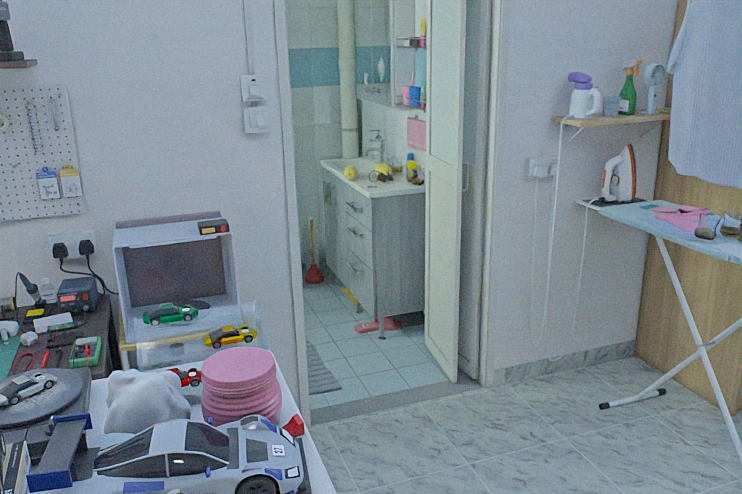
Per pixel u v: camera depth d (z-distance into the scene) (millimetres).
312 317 3774
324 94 4356
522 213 2779
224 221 2048
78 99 2064
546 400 2880
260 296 2479
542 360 3060
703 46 2369
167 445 642
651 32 2729
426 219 3151
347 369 3184
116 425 720
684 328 2914
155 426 678
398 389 2996
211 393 739
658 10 2709
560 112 2693
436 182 2976
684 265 2867
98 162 2140
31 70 1995
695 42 2412
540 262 2891
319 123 4404
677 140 2562
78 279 2154
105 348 1859
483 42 2556
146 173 2202
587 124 2518
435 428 2697
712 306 2749
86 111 2082
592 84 2562
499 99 2566
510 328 2945
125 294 2168
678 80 2515
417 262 3375
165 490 624
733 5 2238
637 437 2606
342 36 4162
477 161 2723
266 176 2348
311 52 4244
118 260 2047
